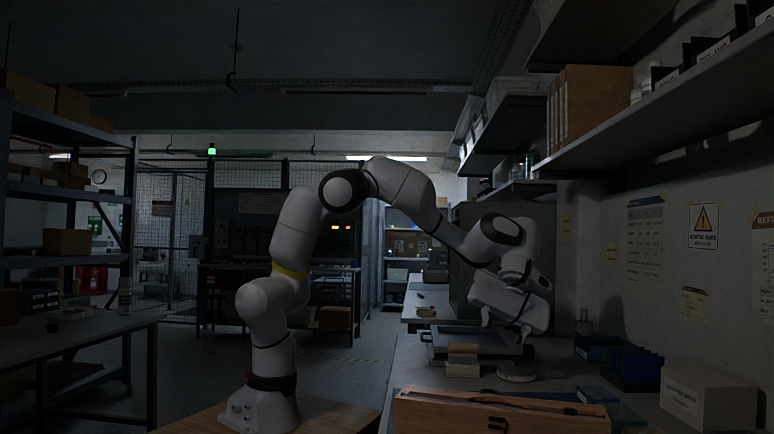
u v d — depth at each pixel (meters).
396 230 7.486
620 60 1.434
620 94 1.210
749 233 0.780
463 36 3.894
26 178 2.364
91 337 1.710
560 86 1.278
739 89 0.623
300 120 5.163
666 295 1.060
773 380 0.702
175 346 4.417
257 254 5.262
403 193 1.028
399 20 3.633
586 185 1.510
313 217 1.050
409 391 0.726
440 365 1.112
